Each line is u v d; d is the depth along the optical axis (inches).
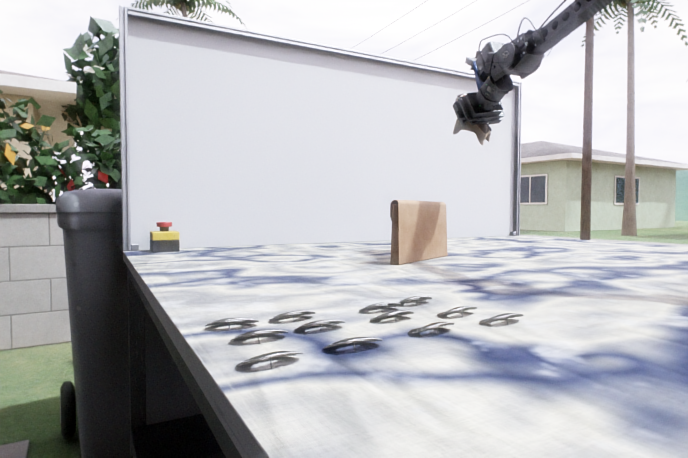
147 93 50.54
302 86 59.25
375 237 65.38
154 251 47.63
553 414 10.30
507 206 77.80
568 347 15.27
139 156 50.38
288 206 58.91
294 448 8.82
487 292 25.28
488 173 75.43
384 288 26.49
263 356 12.92
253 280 29.36
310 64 59.68
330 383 12.10
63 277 110.99
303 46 58.35
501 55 39.31
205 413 15.35
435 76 69.50
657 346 15.40
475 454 8.62
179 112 52.20
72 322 52.73
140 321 49.21
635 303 22.40
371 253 47.10
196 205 53.45
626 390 11.66
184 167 52.67
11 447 61.71
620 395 11.35
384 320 18.92
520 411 10.45
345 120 62.42
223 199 54.92
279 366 13.40
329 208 61.72
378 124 64.96
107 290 53.40
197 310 20.72
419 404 10.81
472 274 32.18
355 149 63.32
